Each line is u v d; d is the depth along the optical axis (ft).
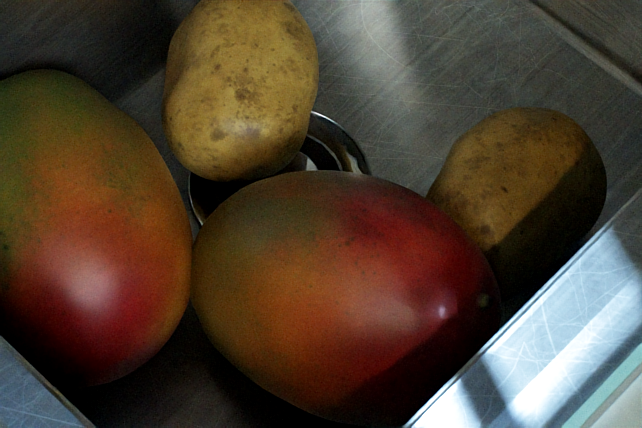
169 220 2.384
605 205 2.662
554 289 1.968
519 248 2.434
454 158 2.485
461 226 2.424
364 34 2.835
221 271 2.335
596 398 1.909
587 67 2.787
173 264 2.377
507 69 2.791
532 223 2.439
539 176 2.445
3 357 1.951
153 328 2.373
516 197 2.423
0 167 2.355
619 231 2.002
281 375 2.310
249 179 2.639
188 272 2.418
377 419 2.312
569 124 2.514
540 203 2.444
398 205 2.269
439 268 2.223
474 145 2.477
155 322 2.370
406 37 2.829
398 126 2.745
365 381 2.245
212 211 2.677
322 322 2.231
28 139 2.367
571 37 2.812
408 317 2.206
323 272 2.230
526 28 2.829
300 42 2.616
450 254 2.239
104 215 2.326
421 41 2.824
